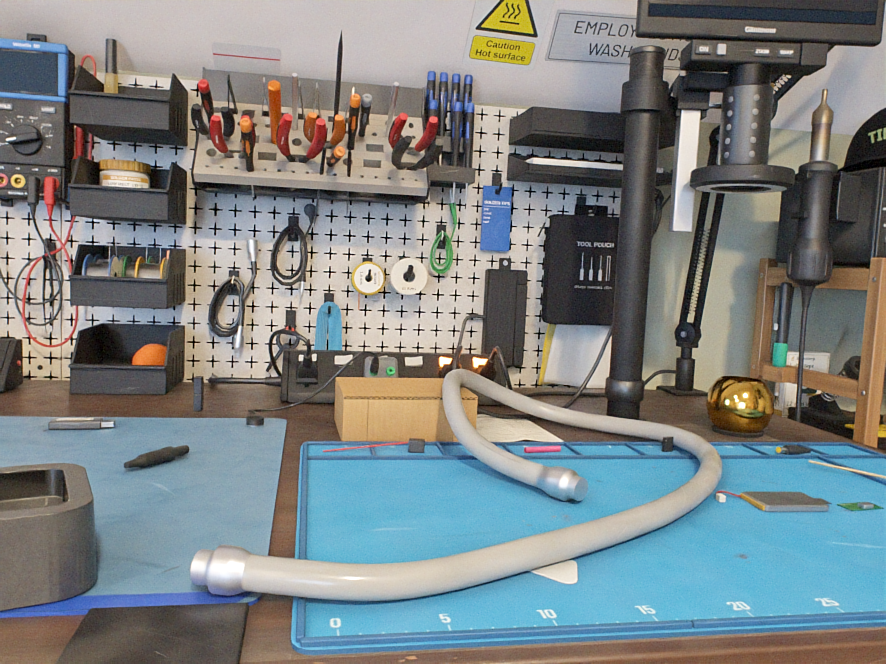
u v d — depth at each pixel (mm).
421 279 961
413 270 959
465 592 366
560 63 1002
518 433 719
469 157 977
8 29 896
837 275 909
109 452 592
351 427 661
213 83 908
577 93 1041
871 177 869
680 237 1111
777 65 736
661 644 328
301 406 824
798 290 1155
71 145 914
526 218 1043
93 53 929
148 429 675
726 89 751
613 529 427
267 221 980
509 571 378
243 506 478
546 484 517
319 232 994
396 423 669
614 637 329
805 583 395
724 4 728
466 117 972
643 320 776
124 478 526
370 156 902
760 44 730
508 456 554
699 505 523
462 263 1033
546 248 998
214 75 907
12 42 869
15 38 905
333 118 893
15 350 841
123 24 904
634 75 756
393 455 610
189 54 942
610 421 745
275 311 993
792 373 980
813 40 731
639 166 757
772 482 591
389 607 346
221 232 971
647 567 407
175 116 862
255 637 318
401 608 345
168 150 950
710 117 1095
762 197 1129
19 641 306
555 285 991
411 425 672
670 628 336
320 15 919
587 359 1060
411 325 1028
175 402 814
